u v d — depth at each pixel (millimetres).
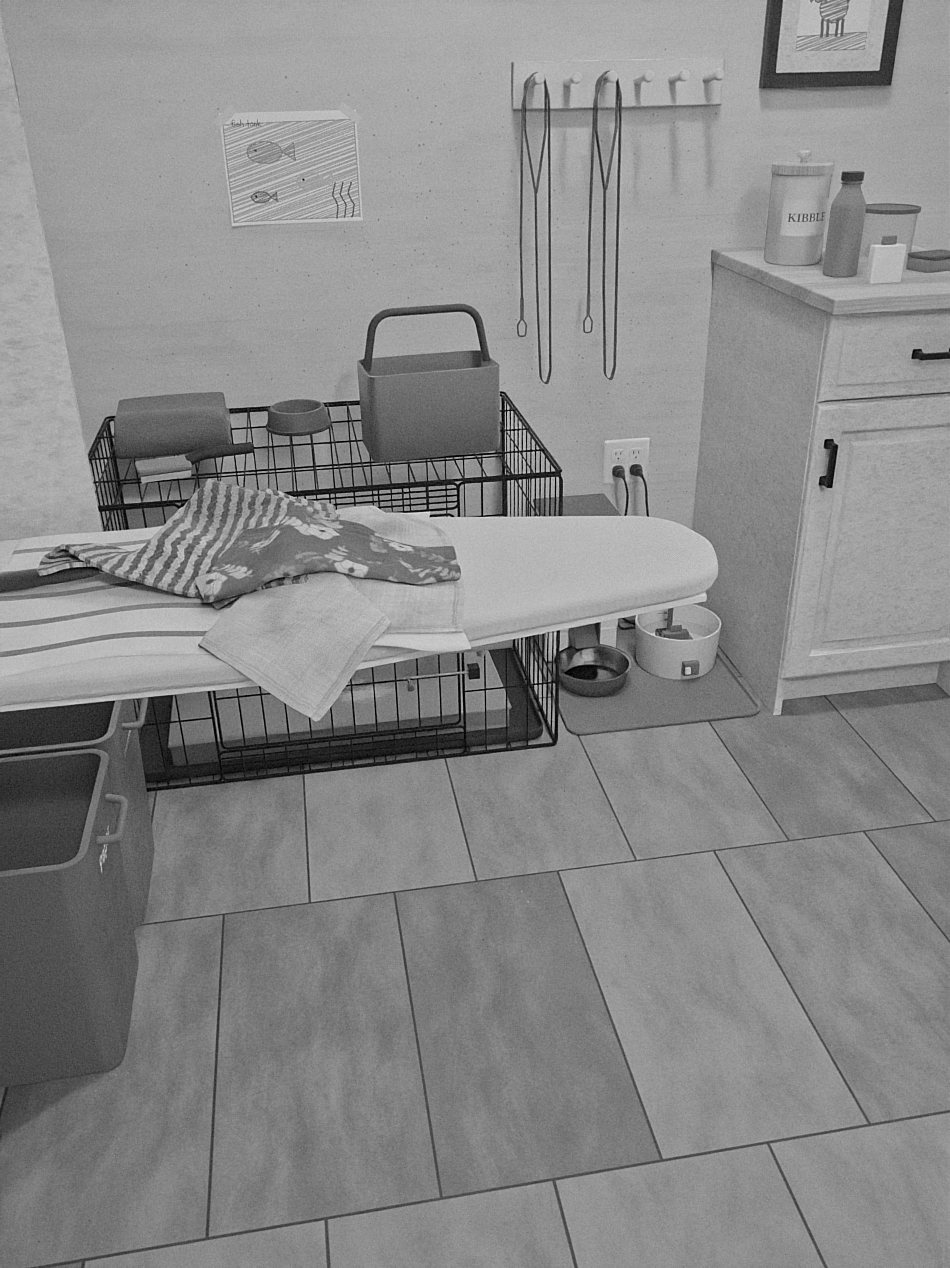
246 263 2337
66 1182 1435
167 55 2134
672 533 1048
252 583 904
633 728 2378
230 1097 1549
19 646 864
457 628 874
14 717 1897
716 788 2185
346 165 2280
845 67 2348
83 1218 1389
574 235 2428
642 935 1821
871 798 2146
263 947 1812
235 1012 1688
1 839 1663
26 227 990
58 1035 1535
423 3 2168
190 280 2333
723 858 1993
